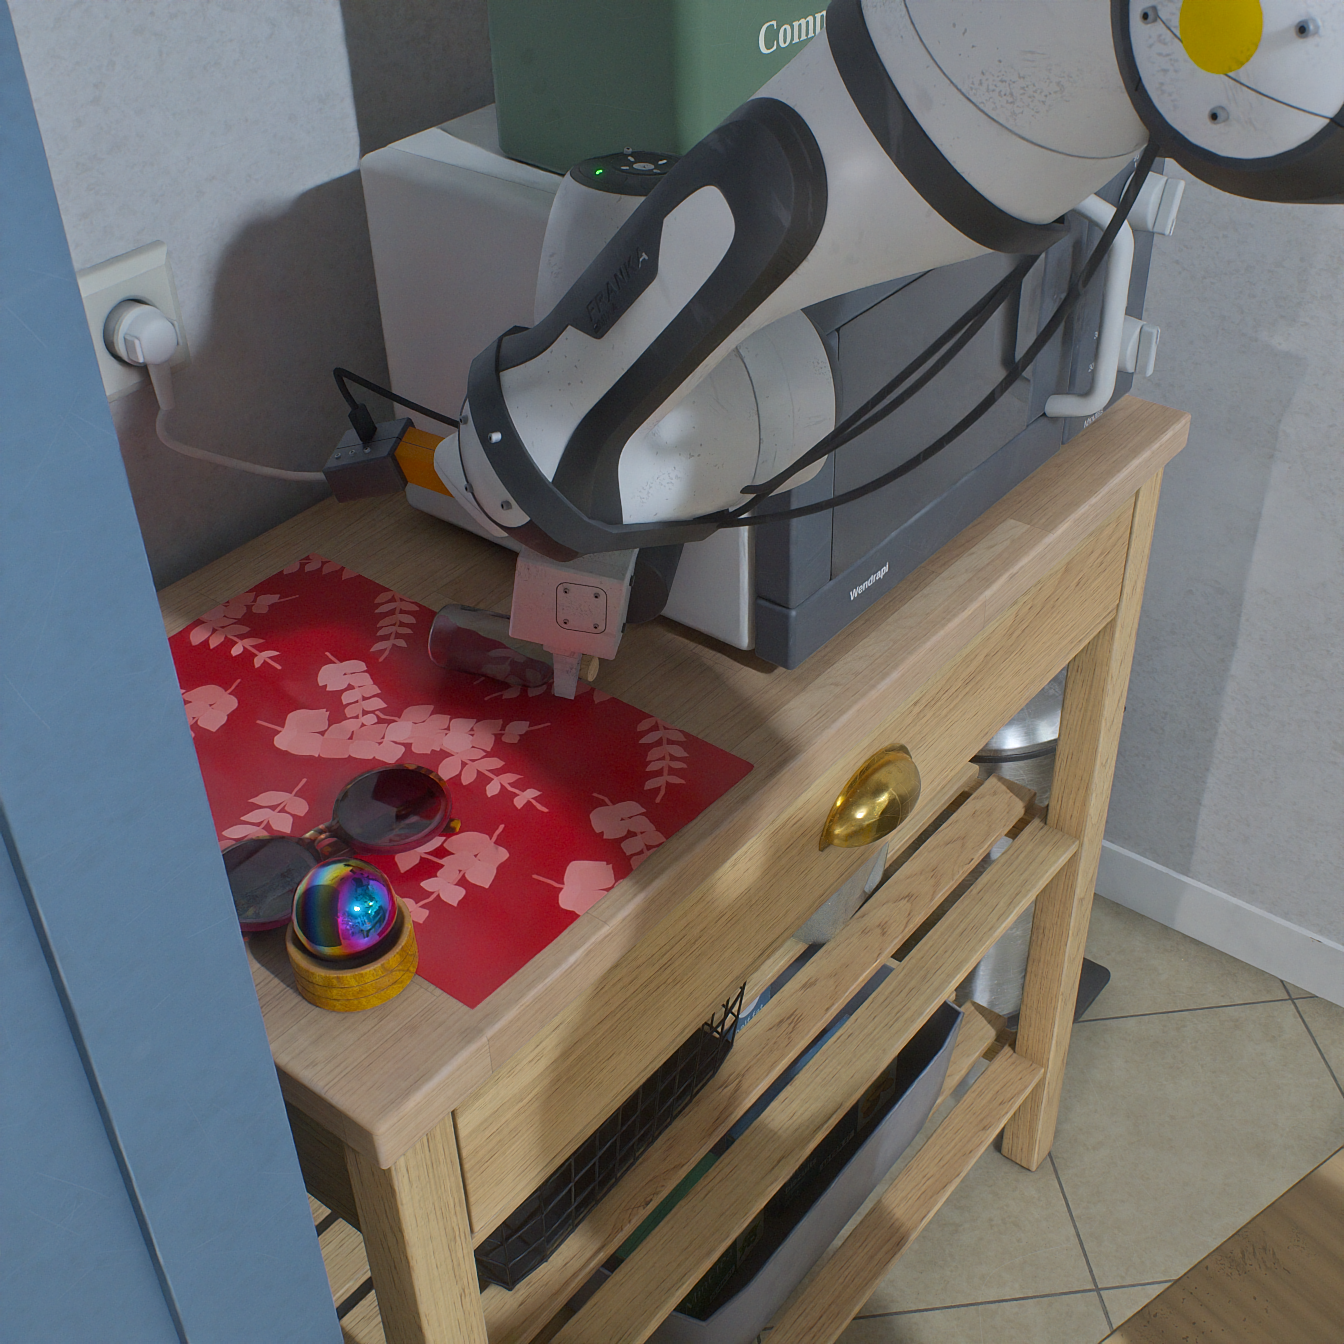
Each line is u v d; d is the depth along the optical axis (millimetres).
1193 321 1641
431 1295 865
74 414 497
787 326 768
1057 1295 1645
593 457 695
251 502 1181
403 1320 887
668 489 739
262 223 1102
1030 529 1145
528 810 925
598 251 785
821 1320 1452
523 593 901
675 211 622
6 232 459
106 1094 610
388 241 1037
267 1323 741
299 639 1059
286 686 1022
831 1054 1299
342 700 1008
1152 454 1234
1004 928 1409
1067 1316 1626
